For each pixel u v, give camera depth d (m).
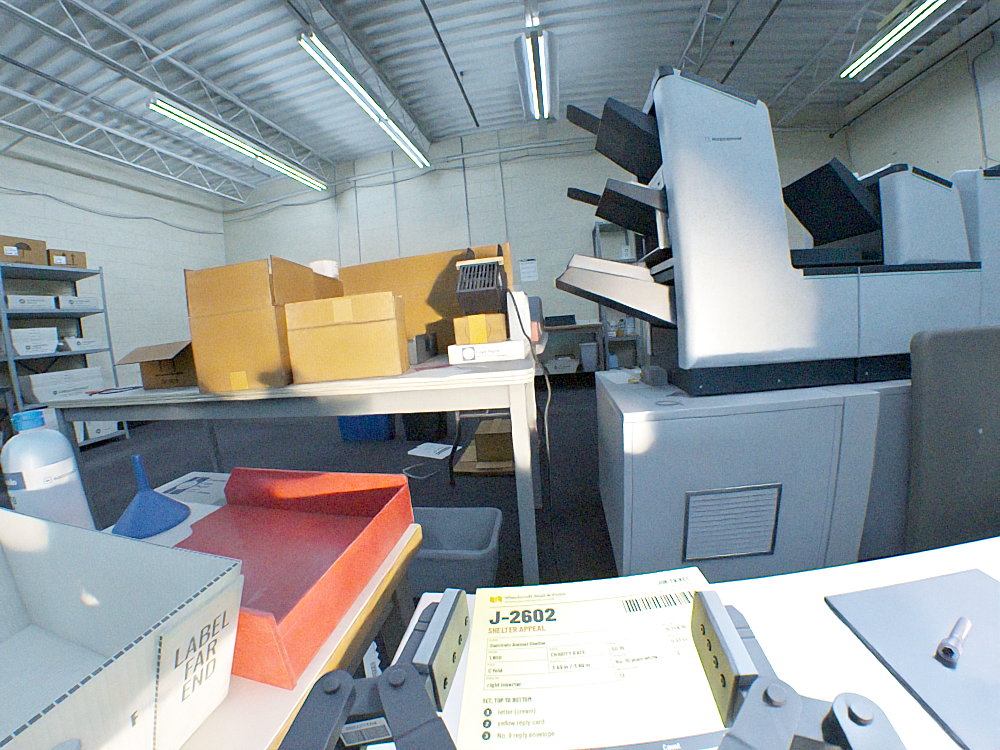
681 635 0.243
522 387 0.842
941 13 1.707
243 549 0.390
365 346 0.899
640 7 2.454
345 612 0.293
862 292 0.832
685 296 0.932
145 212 4.039
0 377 2.549
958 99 2.344
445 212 4.761
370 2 2.289
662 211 0.999
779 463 0.841
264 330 0.865
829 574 0.268
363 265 1.503
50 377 2.658
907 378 0.857
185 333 4.662
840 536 0.828
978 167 2.307
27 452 0.309
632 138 1.043
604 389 1.263
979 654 0.158
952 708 0.137
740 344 0.909
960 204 0.757
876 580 0.247
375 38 2.647
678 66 3.177
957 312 0.784
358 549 0.329
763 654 0.085
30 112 2.457
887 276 0.813
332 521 0.460
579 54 3.089
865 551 0.868
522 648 0.253
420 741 0.067
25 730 0.083
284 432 3.283
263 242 5.262
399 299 0.953
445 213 4.763
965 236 0.765
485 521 1.267
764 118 0.820
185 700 0.162
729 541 0.885
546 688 0.216
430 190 4.755
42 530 0.235
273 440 3.026
